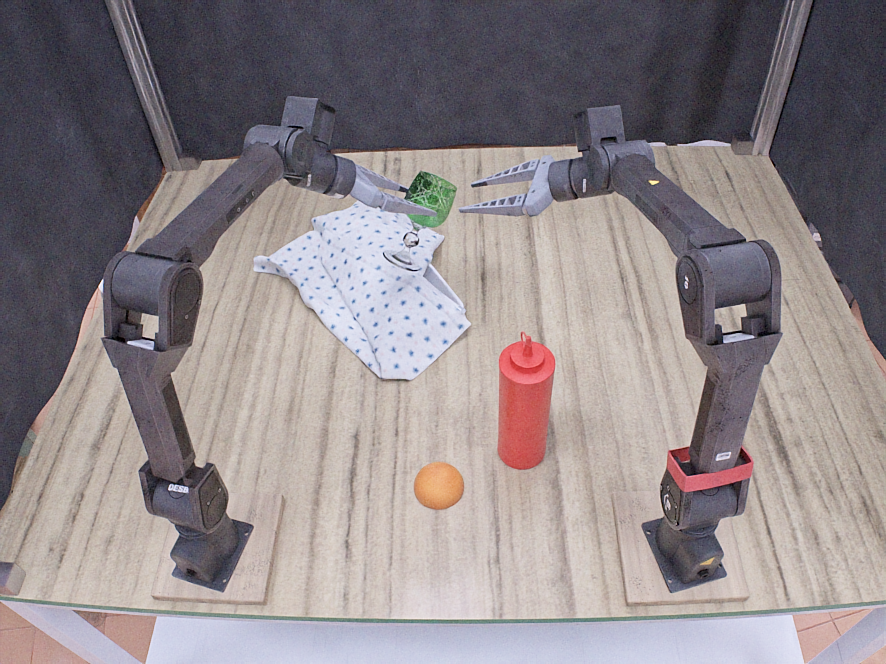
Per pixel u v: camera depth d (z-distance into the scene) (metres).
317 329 1.181
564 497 0.941
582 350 1.120
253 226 1.388
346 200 1.431
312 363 1.129
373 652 1.351
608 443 0.996
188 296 0.668
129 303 0.658
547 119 1.487
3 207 0.979
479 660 1.331
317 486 0.971
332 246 1.275
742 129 1.485
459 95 1.462
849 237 1.159
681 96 1.438
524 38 1.353
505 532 0.910
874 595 0.811
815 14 1.226
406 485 0.966
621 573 0.861
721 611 0.817
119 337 0.687
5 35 0.972
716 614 0.822
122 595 0.865
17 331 1.013
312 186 0.933
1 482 0.960
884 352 1.071
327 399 1.077
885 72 1.016
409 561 0.888
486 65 1.410
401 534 0.915
